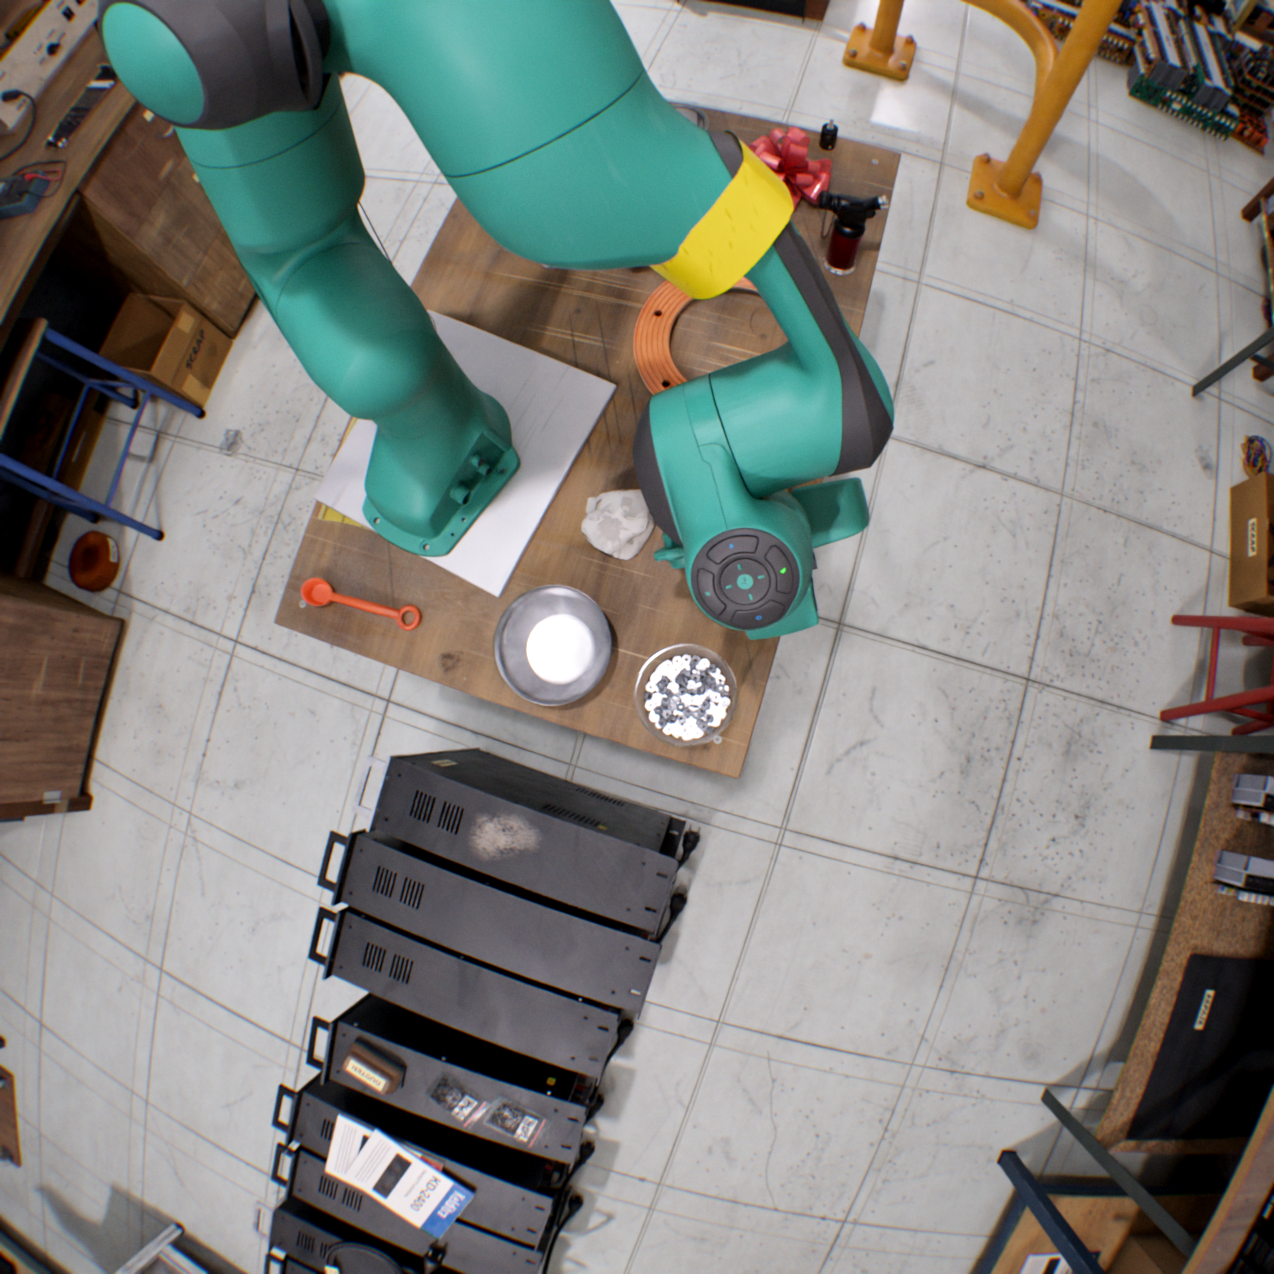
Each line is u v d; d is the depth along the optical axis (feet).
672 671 2.646
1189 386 5.708
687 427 1.491
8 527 5.670
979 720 5.293
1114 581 5.434
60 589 5.712
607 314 2.926
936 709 5.319
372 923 3.648
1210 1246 2.253
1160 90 6.052
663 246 1.046
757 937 5.081
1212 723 5.207
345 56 0.761
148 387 5.136
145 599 5.657
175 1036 4.985
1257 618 4.365
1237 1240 2.241
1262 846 4.149
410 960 3.620
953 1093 4.805
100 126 3.388
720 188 1.004
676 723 2.627
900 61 6.289
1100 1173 4.573
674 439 1.498
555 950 3.618
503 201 0.924
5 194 3.129
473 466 2.619
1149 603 5.394
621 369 2.880
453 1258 3.274
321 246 1.571
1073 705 5.284
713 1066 4.916
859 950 5.038
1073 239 5.985
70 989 5.048
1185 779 5.143
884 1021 4.933
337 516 2.811
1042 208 6.050
